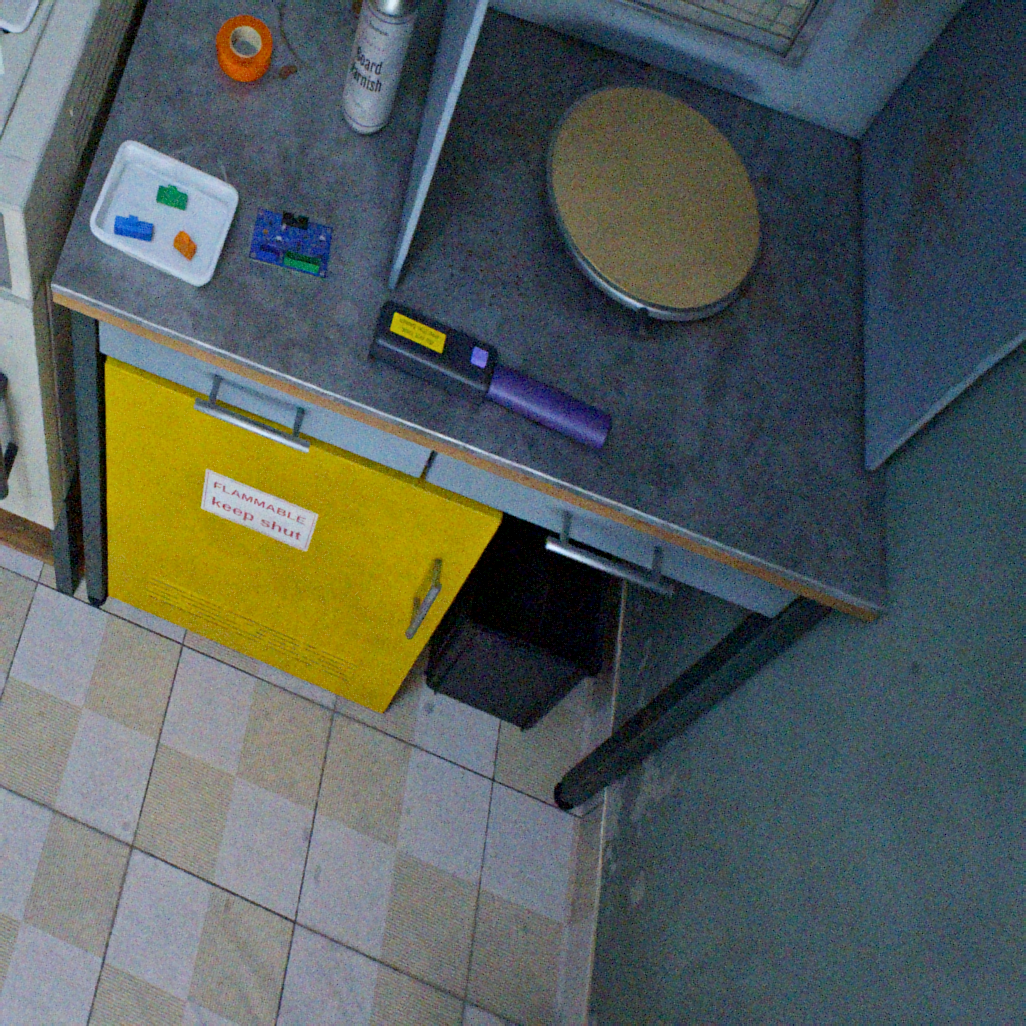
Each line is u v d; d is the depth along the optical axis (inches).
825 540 42.84
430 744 73.44
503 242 47.98
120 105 50.31
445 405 44.65
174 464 57.43
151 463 58.29
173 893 69.12
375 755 73.01
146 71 51.17
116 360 52.71
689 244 46.55
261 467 54.32
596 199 47.32
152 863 69.78
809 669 47.73
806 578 42.19
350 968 67.77
